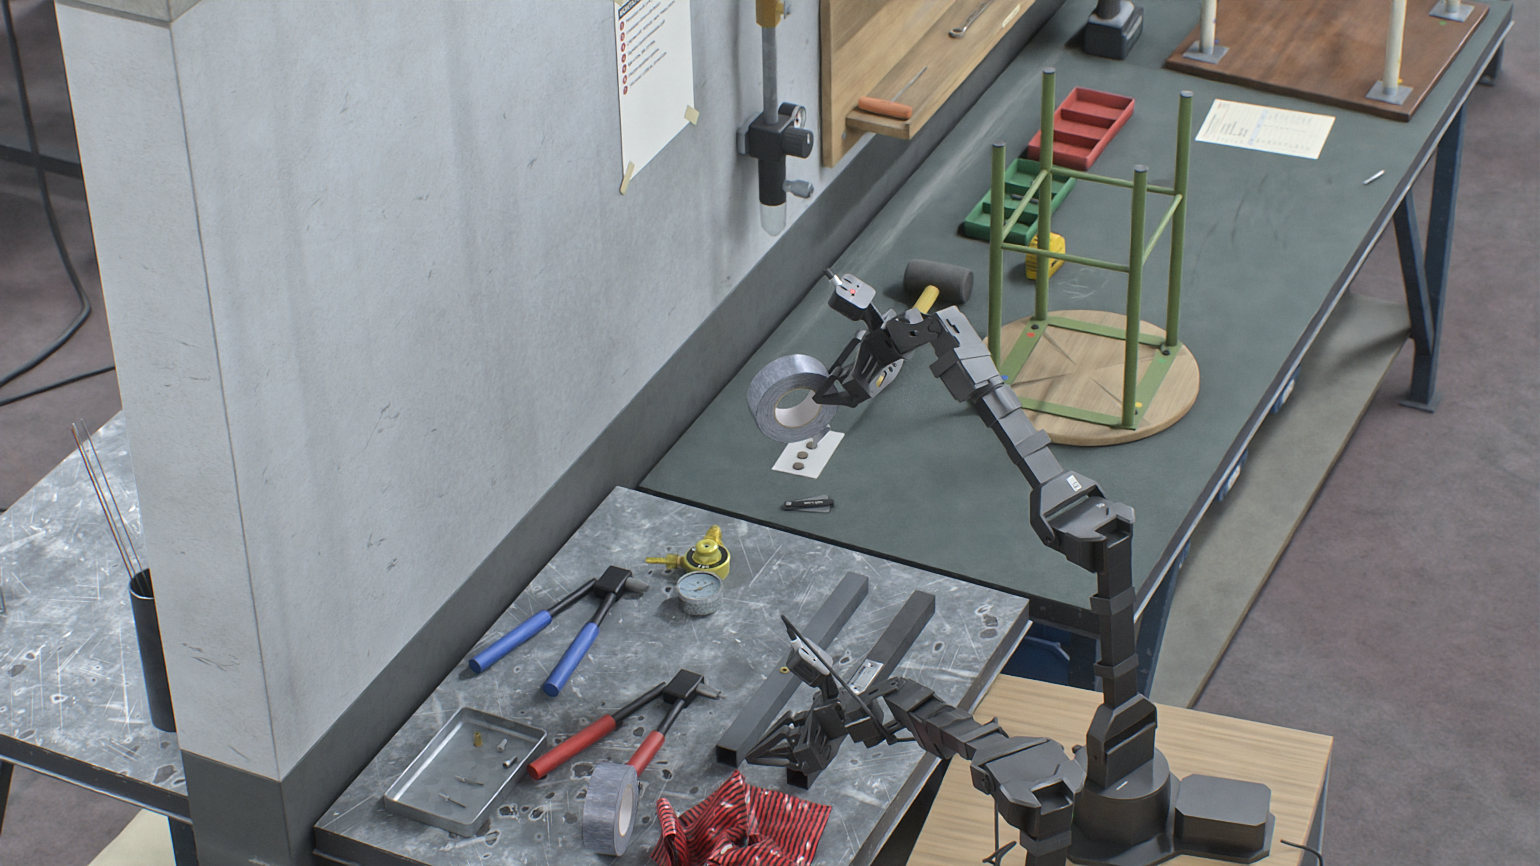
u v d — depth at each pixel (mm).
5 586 4408
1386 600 5766
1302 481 5733
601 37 4214
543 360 4285
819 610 4275
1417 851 5218
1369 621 5717
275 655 3820
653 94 4395
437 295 3973
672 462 4686
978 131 5474
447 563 4171
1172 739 4215
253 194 3533
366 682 4046
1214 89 5578
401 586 4070
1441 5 5774
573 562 4425
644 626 4303
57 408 6370
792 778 4038
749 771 4054
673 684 4165
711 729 4124
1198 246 5150
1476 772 5375
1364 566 5851
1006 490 4610
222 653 3822
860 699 3784
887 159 5264
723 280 4770
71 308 6676
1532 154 7069
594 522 4500
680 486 4636
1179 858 4026
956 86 5103
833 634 4264
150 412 3648
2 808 4573
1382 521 5963
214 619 3794
